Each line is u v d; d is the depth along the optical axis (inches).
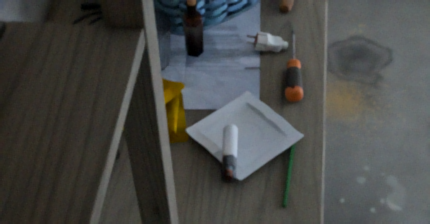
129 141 31.47
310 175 49.18
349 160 93.58
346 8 113.80
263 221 46.83
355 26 110.89
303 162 49.95
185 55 57.46
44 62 25.25
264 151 50.28
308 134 51.62
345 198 89.62
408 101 100.12
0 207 21.18
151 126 30.52
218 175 49.45
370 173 92.06
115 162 50.52
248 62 56.68
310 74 55.64
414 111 98.85
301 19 59.97
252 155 50.13
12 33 26.34
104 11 25.99
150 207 35.16
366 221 87.27
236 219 47.00
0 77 24.83
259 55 57.16
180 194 48.49
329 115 98.89
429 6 113.43
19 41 26.04
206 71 56.17
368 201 89.20
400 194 89.74
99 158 22.29
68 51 25.59
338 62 105.75
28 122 23.39
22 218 20.90
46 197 21.37
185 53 57.61
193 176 49.46
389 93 101.26
